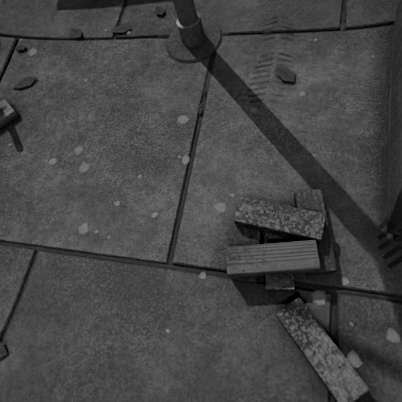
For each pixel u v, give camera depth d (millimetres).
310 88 686
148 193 665
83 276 621
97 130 755
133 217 651
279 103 686
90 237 652
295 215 525
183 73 772
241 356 517
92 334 575
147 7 889
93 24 905
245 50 761
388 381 470
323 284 536
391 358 479
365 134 622
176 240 620
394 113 549
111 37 873
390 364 476
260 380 499
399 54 579
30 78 858
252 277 530
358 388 448
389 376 472
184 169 671
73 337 580
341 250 549
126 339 561
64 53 880
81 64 851
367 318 503
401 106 518
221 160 660
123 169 700
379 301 508
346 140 625
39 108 818
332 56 707
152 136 719
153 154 700
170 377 525
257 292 550
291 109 675
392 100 572
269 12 794
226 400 498
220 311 549
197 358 528
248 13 807
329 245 527
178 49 796
